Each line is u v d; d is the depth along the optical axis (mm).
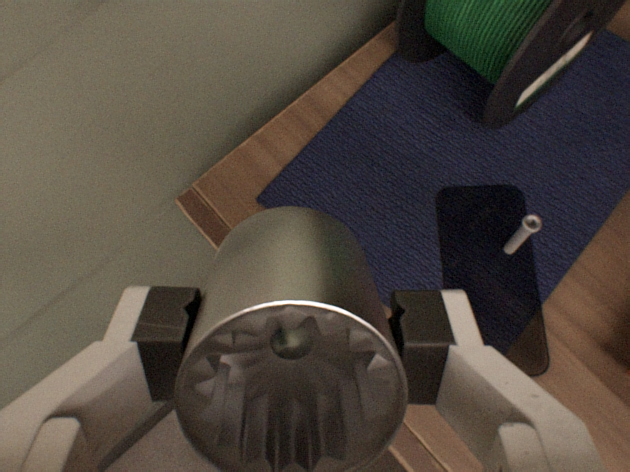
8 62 305
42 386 87
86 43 333
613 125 430
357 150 441
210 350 88
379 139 443
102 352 94
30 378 597
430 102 451
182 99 434
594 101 438
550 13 295
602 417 363
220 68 439
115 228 501
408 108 450
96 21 326
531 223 355
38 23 301
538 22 300
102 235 494
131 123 413
